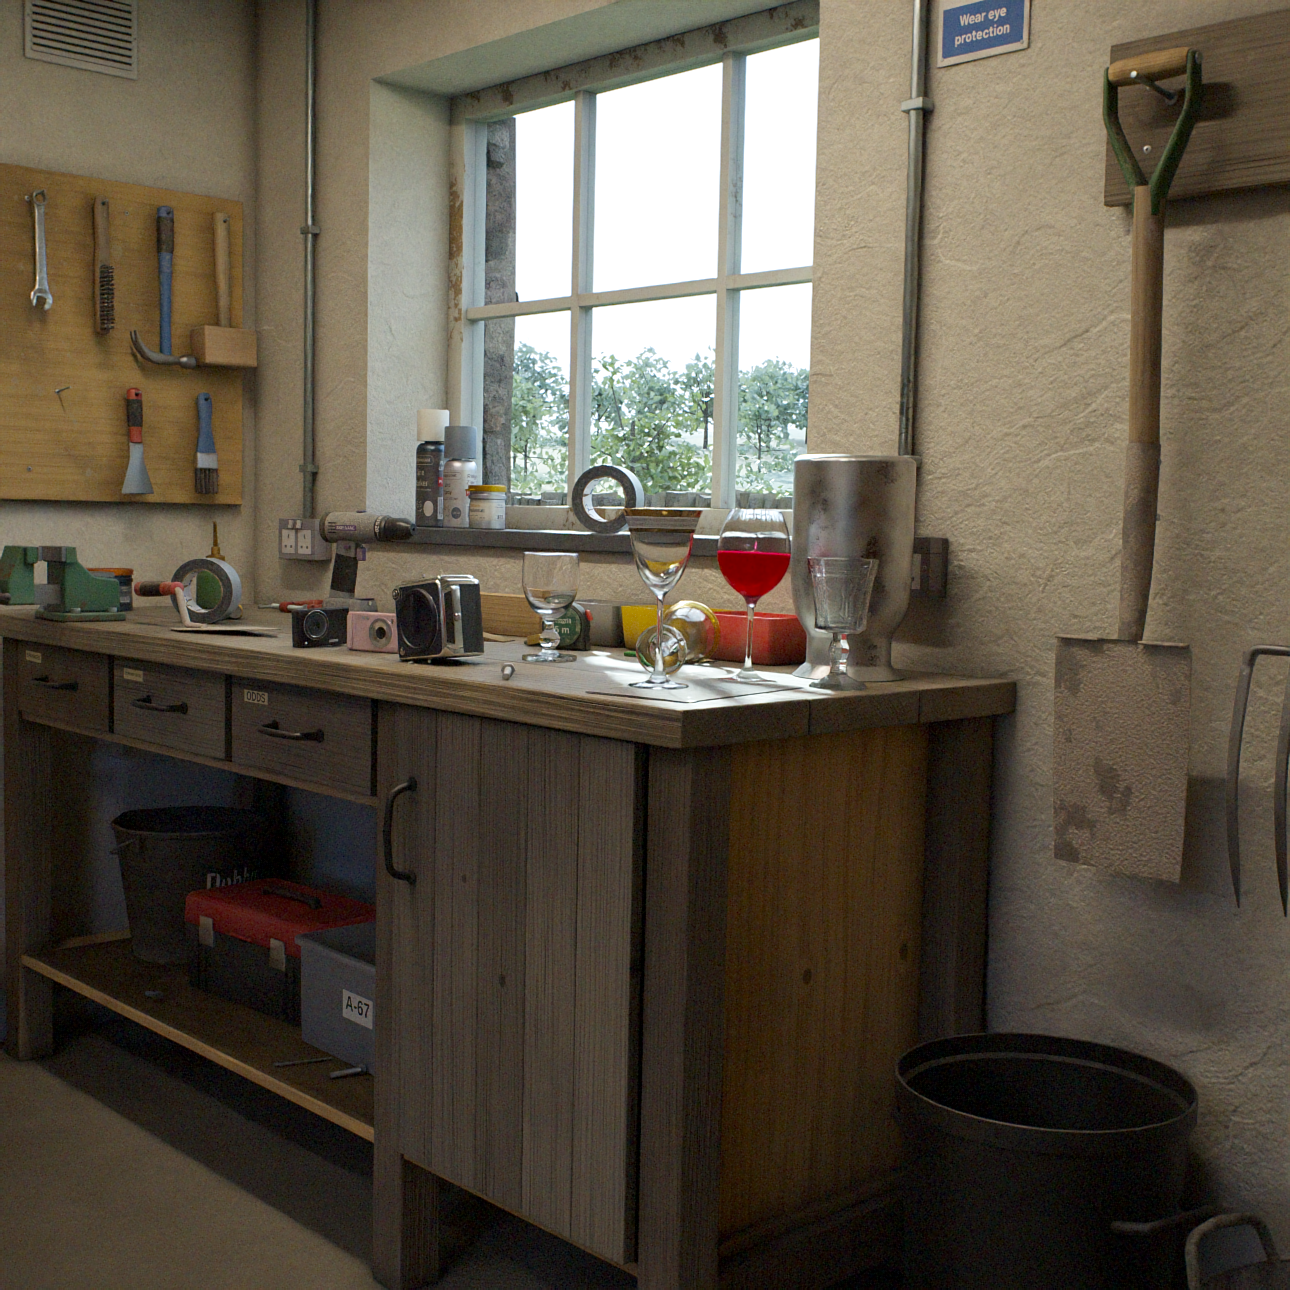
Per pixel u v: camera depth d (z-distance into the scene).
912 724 2.265
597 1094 2.004
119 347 3.470
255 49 3.670
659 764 1.931
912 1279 2.021
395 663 2.331
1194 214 2.068
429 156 3.467
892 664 2.443
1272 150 1.956
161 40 3.520
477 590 2.341
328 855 3.584
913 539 2.251
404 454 3.480
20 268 3.317
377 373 3.420
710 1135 1.964
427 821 2.237
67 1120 3.015
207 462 3.573
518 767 2.090
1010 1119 2.204
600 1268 2.469
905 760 2.260
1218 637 2.067
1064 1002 2.251
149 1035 3.510
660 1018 1.946
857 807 2.198
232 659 2.564
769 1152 2.128
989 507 2.308
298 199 3.567
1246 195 2.018
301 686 2.490
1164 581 2.118
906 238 2.363
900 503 2.203
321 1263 2.465
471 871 2.170
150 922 3.241
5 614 3.193
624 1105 1.969
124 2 3.450
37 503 3.412
